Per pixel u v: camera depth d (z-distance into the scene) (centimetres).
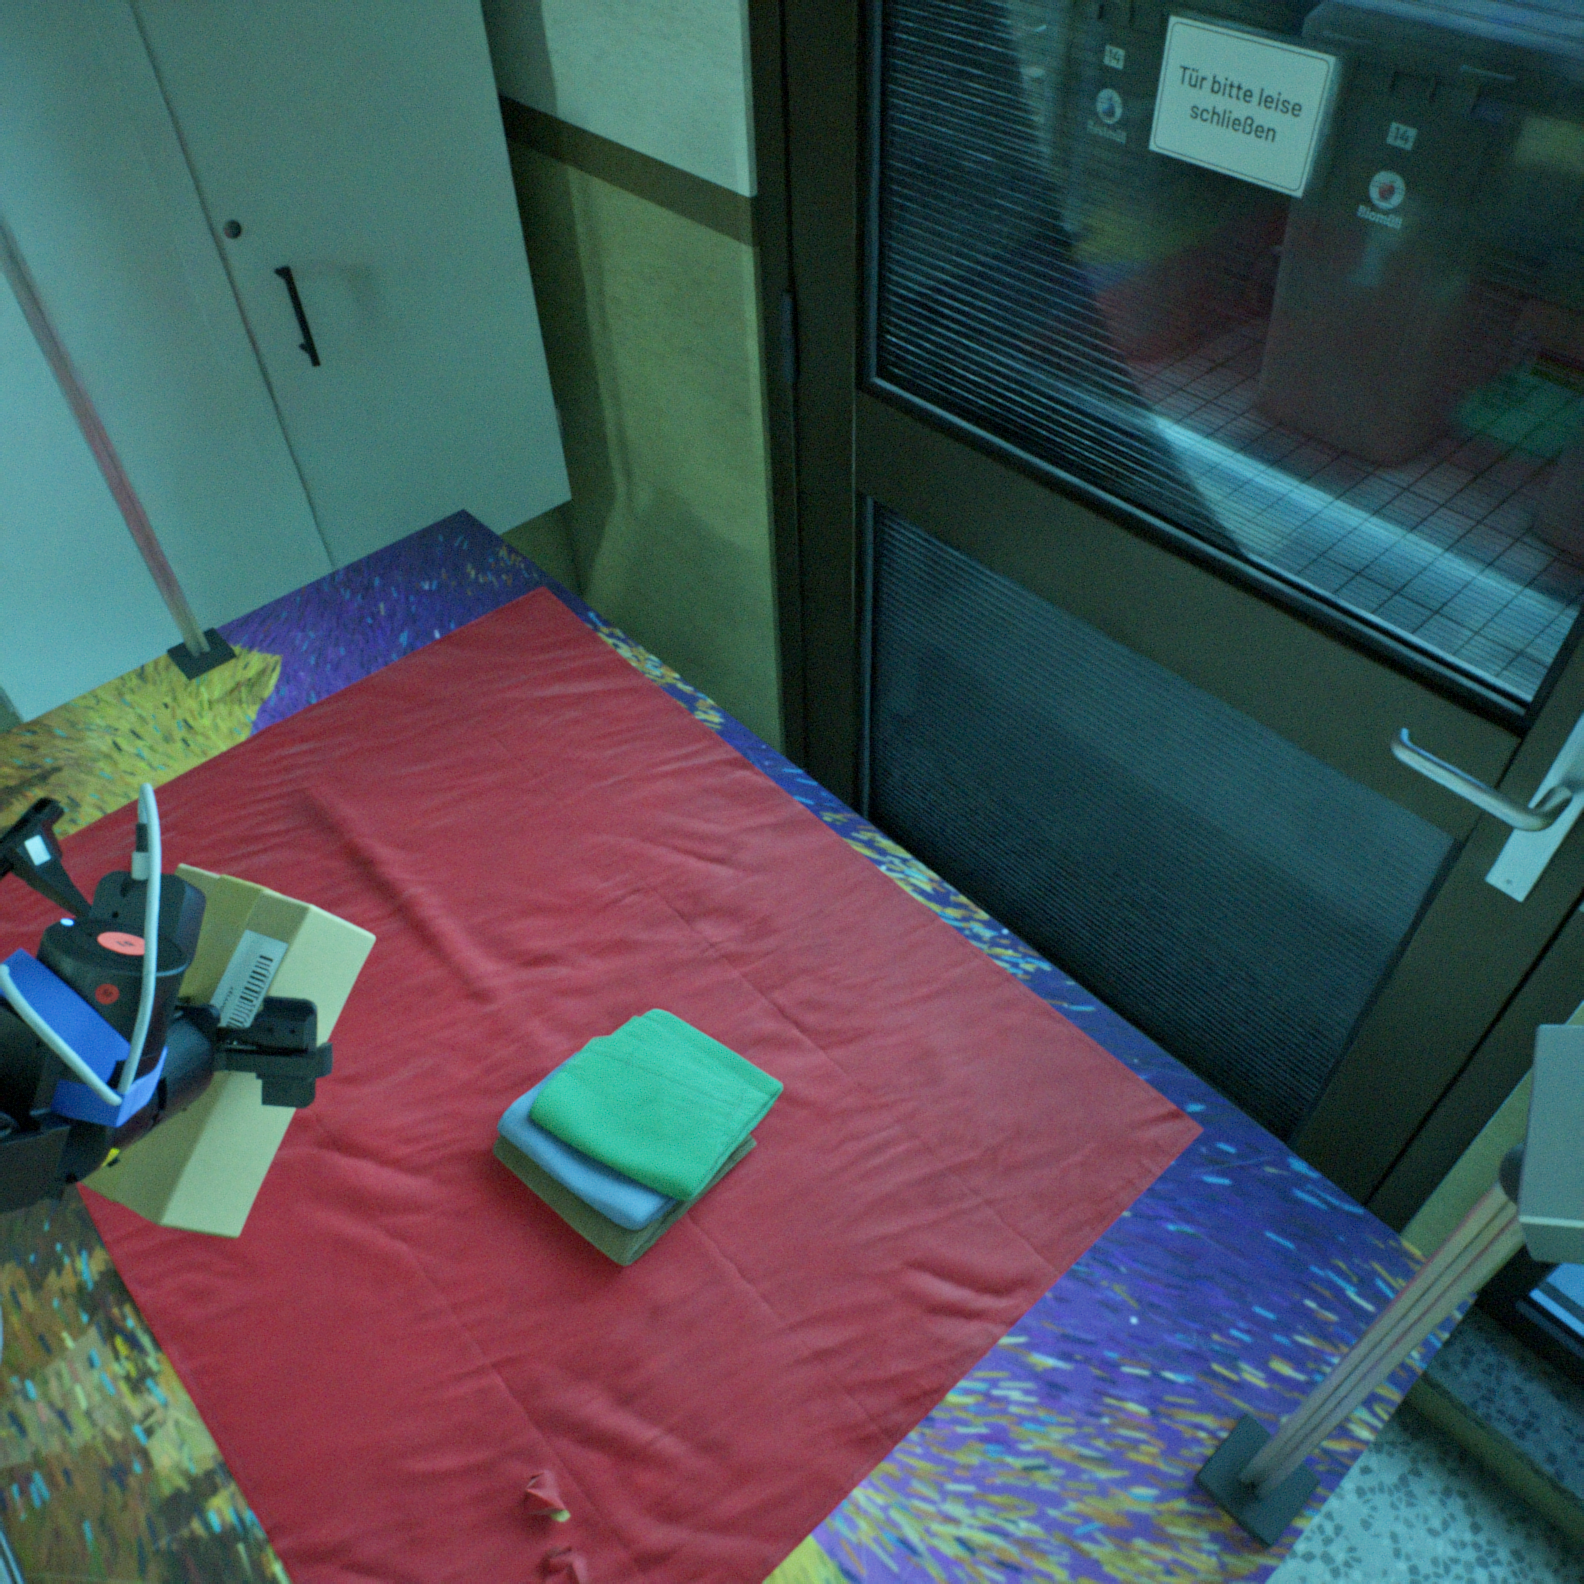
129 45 123.5
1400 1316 58.5
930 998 109.1
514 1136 98.4
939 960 111.8
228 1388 88.4
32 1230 97.0
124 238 133.3
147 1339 91.0
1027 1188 96.9
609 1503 82.7
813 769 208.3
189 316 142.4
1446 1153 139.5
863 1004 109.0
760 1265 93.5
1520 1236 49.6
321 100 139.4
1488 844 114.6
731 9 129.8
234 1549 81.3
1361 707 117.6
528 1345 90.0
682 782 127.8
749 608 193.4
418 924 116.0
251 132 136.2
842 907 116.3
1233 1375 86.9
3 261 108.1
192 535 157.1
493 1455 84.9
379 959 113.9
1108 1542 80.2
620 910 116.9
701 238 154.2
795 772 128.4
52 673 154.1
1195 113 102.0
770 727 208.8
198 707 138.2
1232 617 123.9
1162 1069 103.7
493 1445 85.4
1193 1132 99.6
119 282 135.3
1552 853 109.1
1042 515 136.7
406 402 167.8
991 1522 81.2
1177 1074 103.3
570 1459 84.6
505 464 184.5
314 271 149.6
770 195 142.0
